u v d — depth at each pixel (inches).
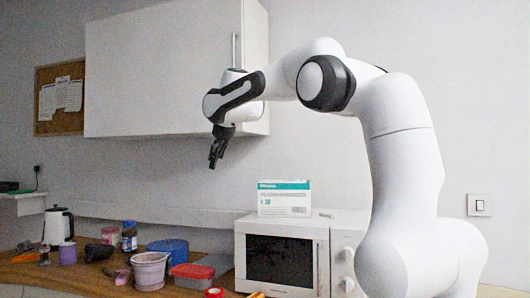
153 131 57.99
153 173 73.03
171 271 49.45
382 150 20.00
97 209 76.68
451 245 18.19
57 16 86.89
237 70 37.95
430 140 19.48
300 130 60.46
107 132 62.16
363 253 17.82
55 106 84.86
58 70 85.26
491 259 48.69
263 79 29.58
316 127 59.35
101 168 79.07
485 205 48.80
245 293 47.20
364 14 56.58
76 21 83.97
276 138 62.21
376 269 16.83
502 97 48.58
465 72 50.53
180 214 67.72
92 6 81.84
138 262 47.29
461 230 19.64
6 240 92.73
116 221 76.91
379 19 55.62
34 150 89.24
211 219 64.93
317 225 43.20
